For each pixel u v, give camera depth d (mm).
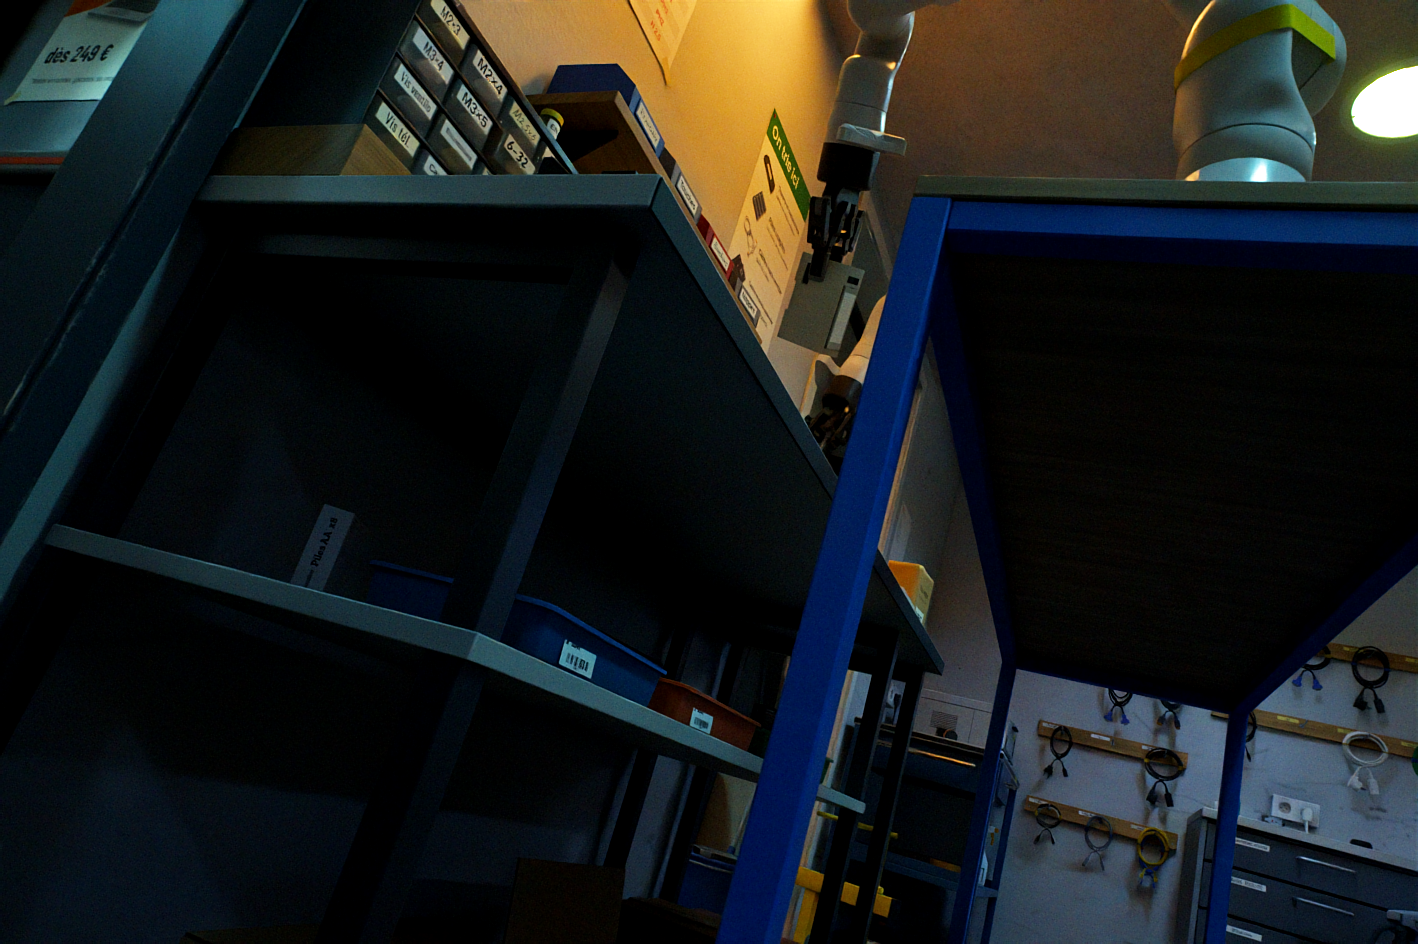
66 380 733
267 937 706
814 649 459
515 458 601
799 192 2078
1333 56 693
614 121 1162
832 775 2993
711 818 4135
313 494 979
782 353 2126
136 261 769
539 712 1267
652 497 1275
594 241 653
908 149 2434
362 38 832
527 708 1249
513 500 588
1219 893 1350
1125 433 745
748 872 428
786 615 1710
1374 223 455
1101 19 1915
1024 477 883
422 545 1140
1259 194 478
